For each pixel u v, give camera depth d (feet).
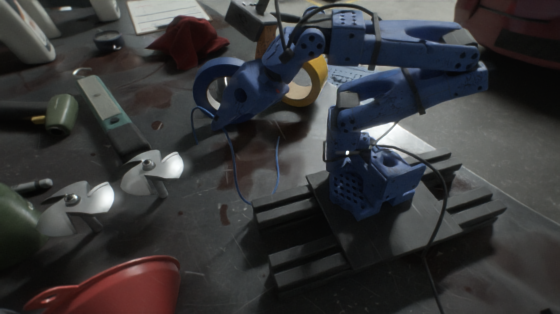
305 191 1.341
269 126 1.872
